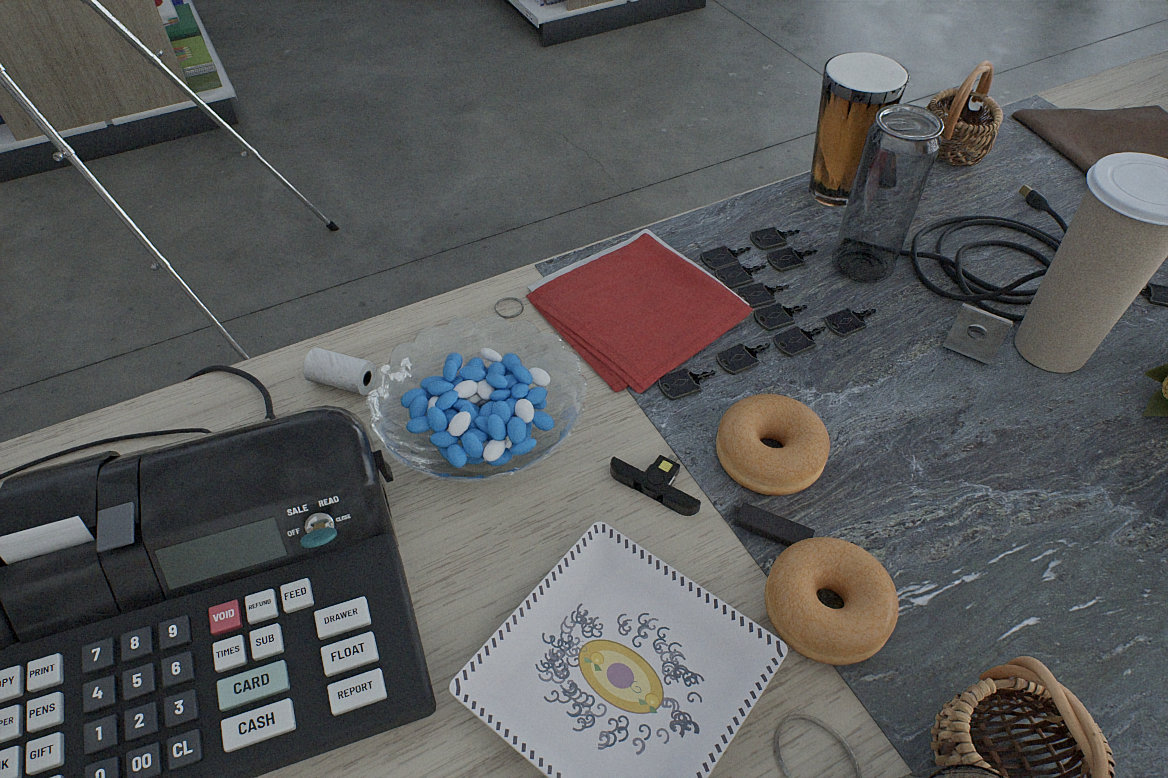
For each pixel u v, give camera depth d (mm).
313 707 537
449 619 606
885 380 760
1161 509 666
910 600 613
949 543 645
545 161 2673
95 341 2132
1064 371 761
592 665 571
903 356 780
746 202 941
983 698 503
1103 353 782
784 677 577
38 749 510
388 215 2484
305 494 581
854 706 564
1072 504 669
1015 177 973
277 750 522
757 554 639
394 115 2862
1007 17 3350
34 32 2370
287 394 753
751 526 646
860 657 565
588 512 668
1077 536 649
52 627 553
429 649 591
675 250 873
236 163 2670
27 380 2043
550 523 661
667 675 566
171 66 2604
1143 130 1027
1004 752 541
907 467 694
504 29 3291
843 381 759
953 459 700
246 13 3392
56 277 2300
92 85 2534
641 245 874
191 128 2764
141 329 2161
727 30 3280
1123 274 665
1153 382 757
